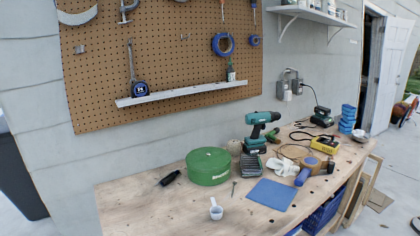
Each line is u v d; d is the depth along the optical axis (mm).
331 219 1332
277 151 1109
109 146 871
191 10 870
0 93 572
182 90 854
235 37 1029
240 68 1099
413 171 2031
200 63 971
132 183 890
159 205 763
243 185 870
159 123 975
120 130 883
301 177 817
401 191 1743
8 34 541
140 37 794
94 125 790
